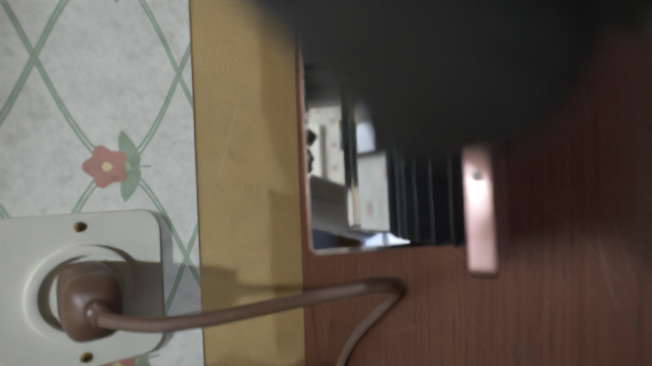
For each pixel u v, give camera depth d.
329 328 0.269
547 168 0.158
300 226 0.292
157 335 0.242
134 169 0.240
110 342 0.227
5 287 0.200
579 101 0.148
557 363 0.158
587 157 0.147
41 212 0.213
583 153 0.148
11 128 0.206
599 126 0.144
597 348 0.147
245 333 0.283
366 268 0.239
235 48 0.278
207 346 0.267
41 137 0.213
